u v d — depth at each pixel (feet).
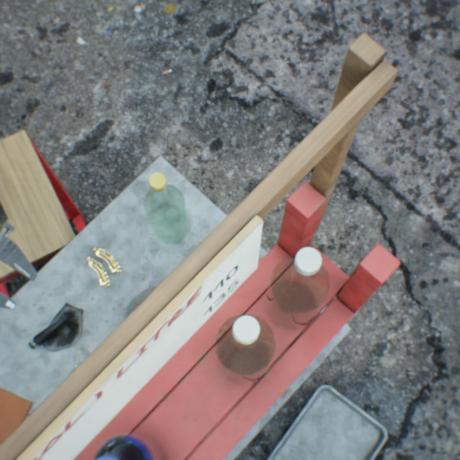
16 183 5.565
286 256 3.909
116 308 5.158
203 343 3.778
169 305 1.944
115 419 3.670
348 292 3.622
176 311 1.960
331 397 7.398
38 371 5.034
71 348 5.078
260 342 3.777
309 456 7.235
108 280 5.176
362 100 2.132
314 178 3.176
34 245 5.424
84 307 5.161
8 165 5.607
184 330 2.279
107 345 1.931
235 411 3.679
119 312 5.149
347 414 7.349
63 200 7.002
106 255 5.228
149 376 2.381
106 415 2.264
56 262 5.255
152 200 5.388
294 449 7.254
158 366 2.380
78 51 8.551
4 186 5.558
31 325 5.125
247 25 8.642
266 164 8.125
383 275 3.138
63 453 2.146
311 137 2.099
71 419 1.885
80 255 5.270
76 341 5.092
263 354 3.759
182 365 3.746
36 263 5.478
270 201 2.051
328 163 2.929
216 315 3.819
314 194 3.244
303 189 3.251
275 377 3.727
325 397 7.398
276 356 3.756
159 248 5.282
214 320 3.812
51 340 5.092
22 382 5.013
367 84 2.147
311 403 7.332
